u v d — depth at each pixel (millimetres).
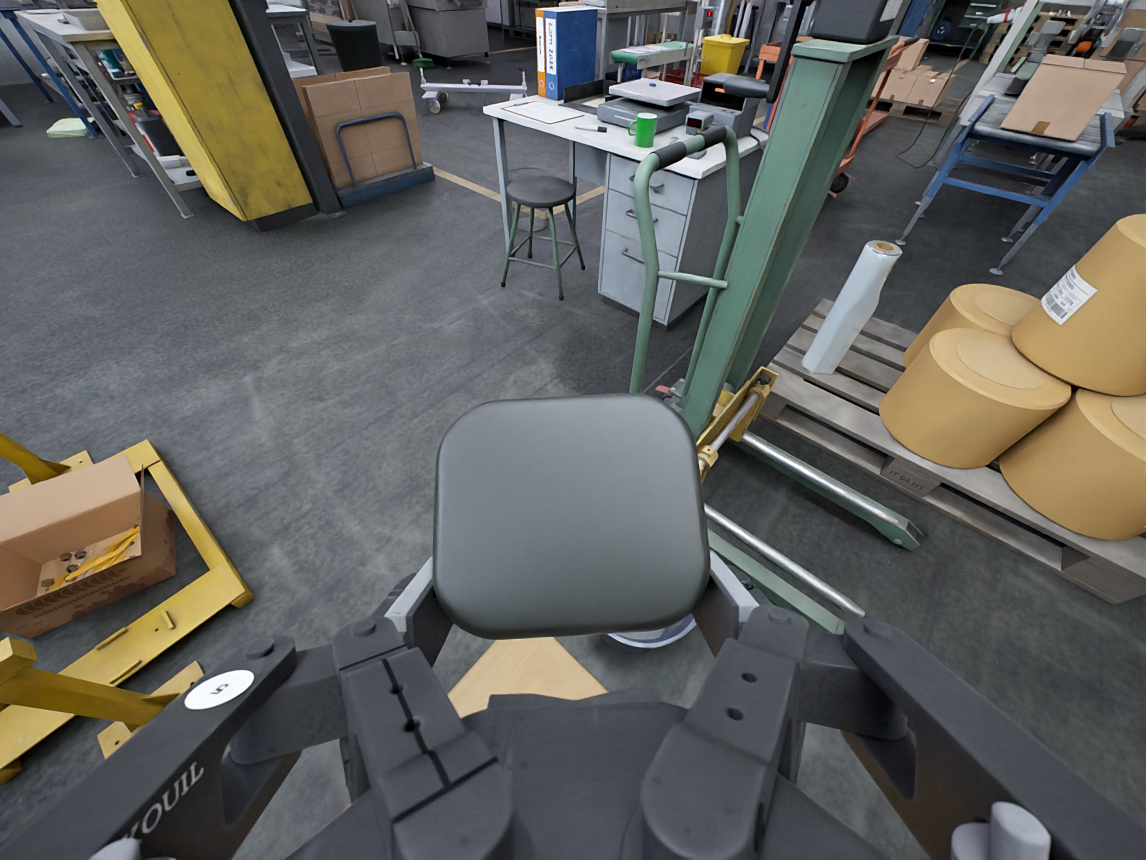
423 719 62
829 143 826
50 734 966
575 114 1895
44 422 1563
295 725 84
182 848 61
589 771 60
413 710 64
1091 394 1194
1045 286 2489
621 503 116
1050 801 54
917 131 4682
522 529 114
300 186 2636
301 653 93
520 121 1851
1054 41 7979
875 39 614
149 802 56
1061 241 2909
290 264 2362
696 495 116
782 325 2135
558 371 1847
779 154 673
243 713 73
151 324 1966
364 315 2070
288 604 1170
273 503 1374
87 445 1501
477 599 110
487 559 112
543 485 117
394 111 2841
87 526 1218
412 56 6599
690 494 116
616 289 2077
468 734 57
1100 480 1132
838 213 3100
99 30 2131
